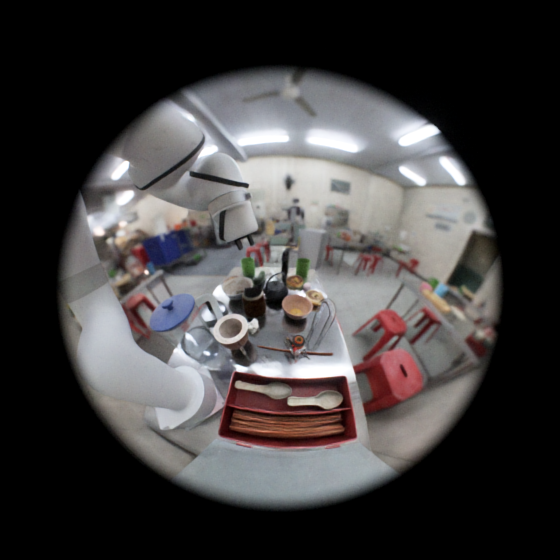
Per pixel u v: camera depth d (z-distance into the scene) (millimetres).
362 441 100
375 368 419
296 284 581
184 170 82
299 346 259
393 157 1187
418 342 861
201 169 103
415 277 2511
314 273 731
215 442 108
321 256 2272
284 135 1466
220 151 1851
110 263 1544
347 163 2332
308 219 3756
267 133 1386
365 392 619
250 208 171
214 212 148
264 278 635
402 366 354
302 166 2641
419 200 1898
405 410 245
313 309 465
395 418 219
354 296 1700
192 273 2317
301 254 2247
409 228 2675
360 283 2043
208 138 1202
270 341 346
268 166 2694
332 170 2599
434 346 732
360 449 86
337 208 3238
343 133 1096
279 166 2687
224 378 239
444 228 1329
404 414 210
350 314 1383
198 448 86
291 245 3226
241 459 88
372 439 142
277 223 3536
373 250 3742
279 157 2489
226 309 443
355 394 197
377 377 390
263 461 89
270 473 73
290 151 2189
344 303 1565
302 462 86
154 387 76
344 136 1179
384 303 1534
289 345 283
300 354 309
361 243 1902
